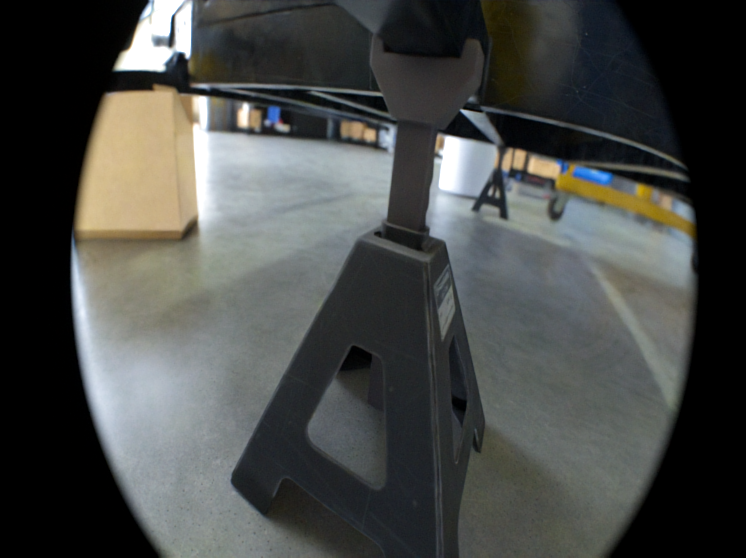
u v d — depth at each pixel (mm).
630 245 2039
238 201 1245
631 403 498
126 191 717
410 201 254
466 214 1800
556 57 339
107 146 660
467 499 324
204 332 494
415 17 148
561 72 341
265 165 2232
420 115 227
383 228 267
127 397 344
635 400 506
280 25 506
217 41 585
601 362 610
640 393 526
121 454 277
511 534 293
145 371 391
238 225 986
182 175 797
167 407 352
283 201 1357
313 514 287
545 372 555
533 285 949
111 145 664
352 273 258
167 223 785
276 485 270
